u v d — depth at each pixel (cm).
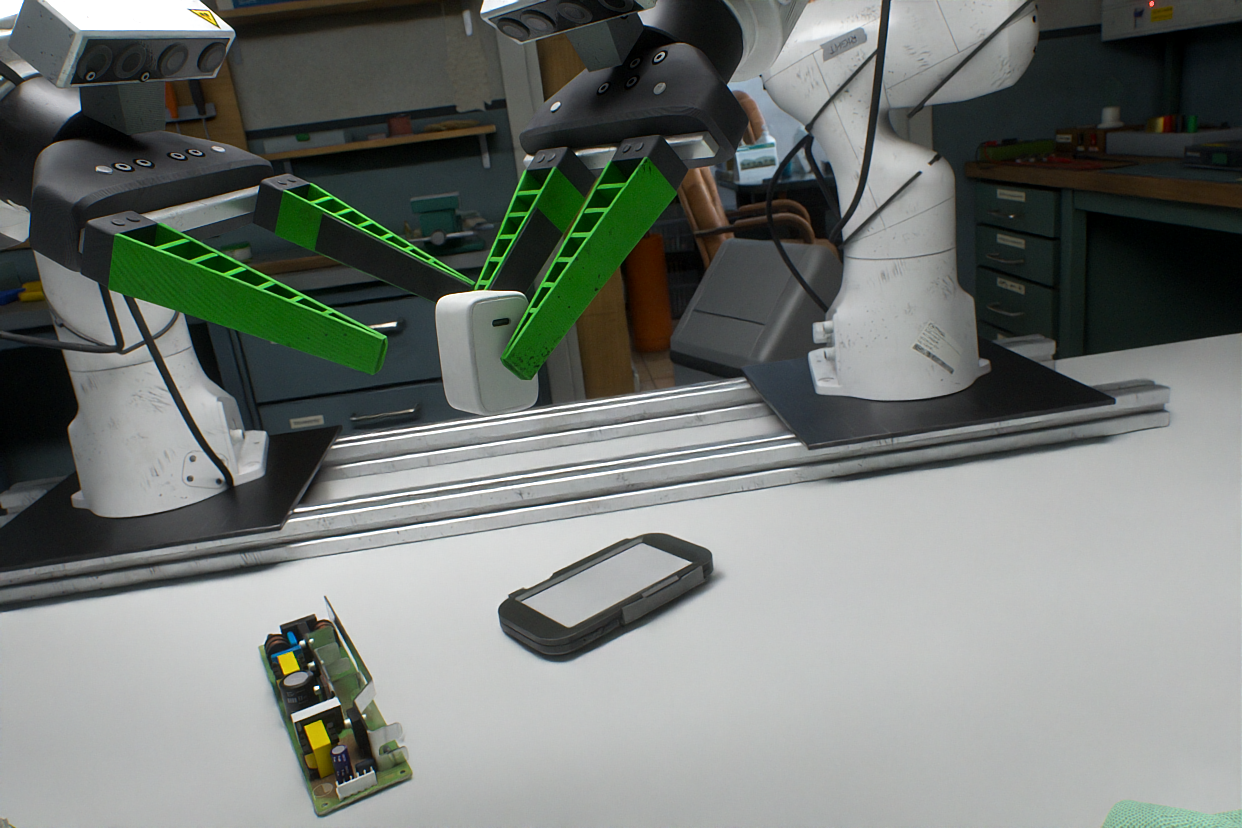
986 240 265.0
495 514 87.4
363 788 53.9
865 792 49.5
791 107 93.3
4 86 38.0
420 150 257.9
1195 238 231.6
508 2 40.3
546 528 86.8
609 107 41.0
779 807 49.3
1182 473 81.6
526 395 38.8
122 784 57.9
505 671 64.8
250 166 43.1
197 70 40.7
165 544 82.5
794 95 91.8
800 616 66.9
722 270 210.2
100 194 35.0
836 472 89.6
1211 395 98.5
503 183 262.5
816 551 76.0
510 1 40.2
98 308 84.9
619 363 295.4
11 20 38.4
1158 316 236.7
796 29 89.8
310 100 251.5
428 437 106.0
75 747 62.3
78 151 37.1
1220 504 75.3
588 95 42.8
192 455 91.2
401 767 55.5
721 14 41.8
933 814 47.5
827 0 89.9
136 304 78.7
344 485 104.6
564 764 54.6
